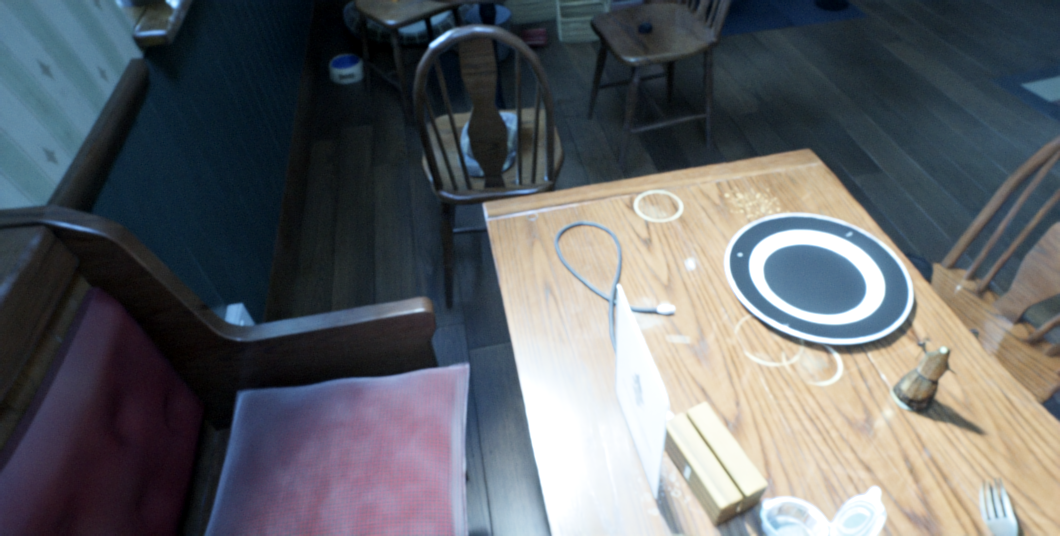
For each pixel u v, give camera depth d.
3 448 0.706
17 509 0.673
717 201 1.095
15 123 0.916
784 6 3.306
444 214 1.696
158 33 1.268
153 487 0.893
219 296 1.466
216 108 1.645
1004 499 0.693
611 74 2.883
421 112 1.404
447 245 1.760
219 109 1.665
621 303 0.662
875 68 2.829
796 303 0.917
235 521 0.899
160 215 1.250
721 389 0.829
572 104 2.718
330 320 1.050
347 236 2.176
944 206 2.167
